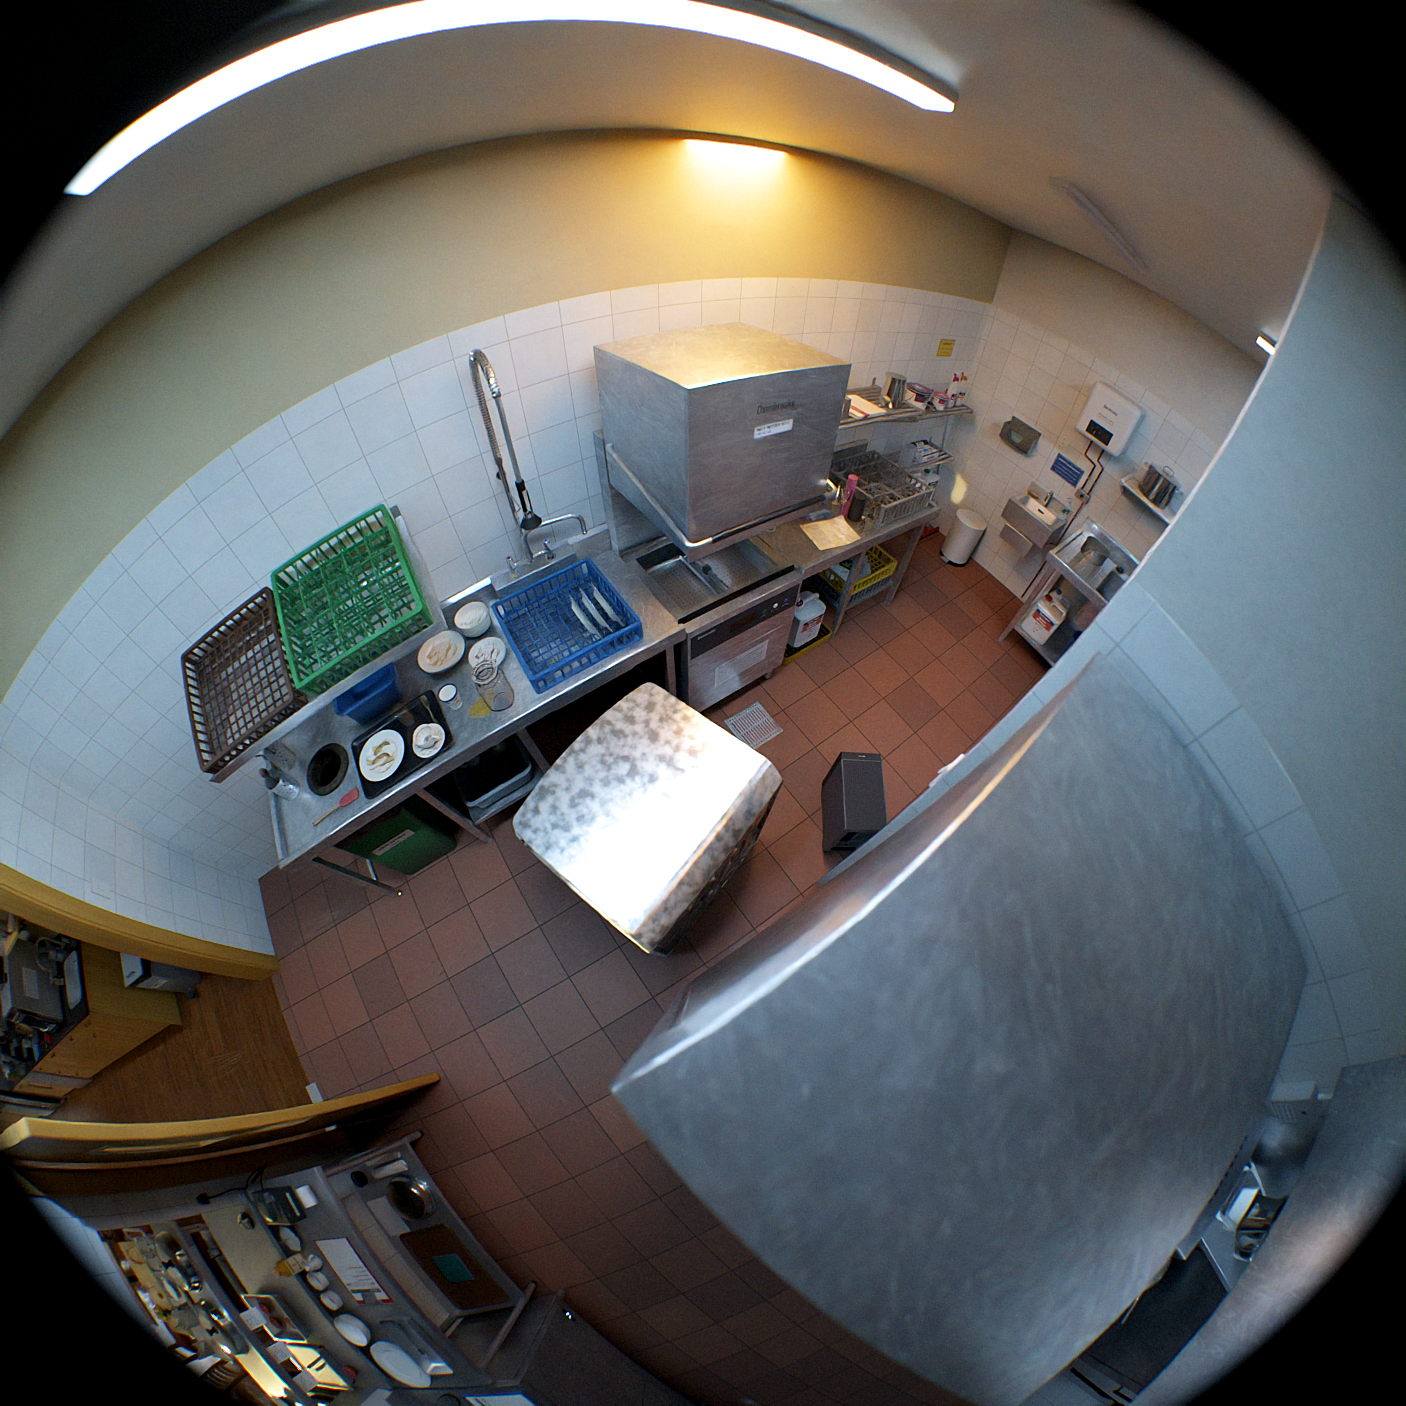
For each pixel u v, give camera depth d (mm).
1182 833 391
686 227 1103
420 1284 841
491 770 2295
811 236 1316
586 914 2179
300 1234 534
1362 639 169
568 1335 742
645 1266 1221
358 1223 926
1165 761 442
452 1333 627
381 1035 1735
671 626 1962
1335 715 230
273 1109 1318
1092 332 1661
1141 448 1872
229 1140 546
